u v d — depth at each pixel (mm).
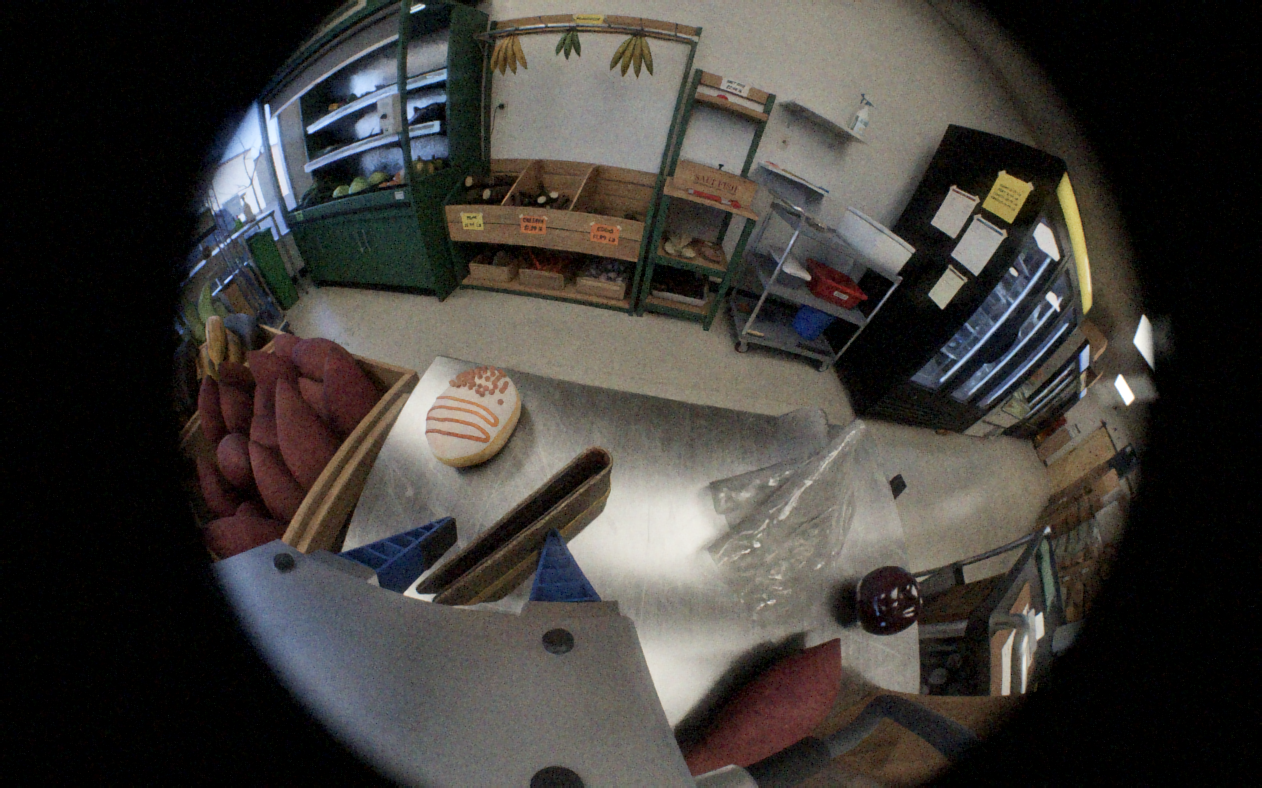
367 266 1114
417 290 1347
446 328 1264
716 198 1102
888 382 1290
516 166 1315
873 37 479
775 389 1535
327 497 102
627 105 1083
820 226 1156
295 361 142
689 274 1679
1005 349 838
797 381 1634
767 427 266
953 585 414
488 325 1352
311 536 73
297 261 1027
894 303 1283
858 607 134
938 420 1560
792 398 1520
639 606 142
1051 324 631
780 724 63
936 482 1329
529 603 51
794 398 1524
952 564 454
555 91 979
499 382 190
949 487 1321
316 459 106
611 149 1296
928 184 907
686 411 257
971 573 833
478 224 1159
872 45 526
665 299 1693
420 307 1313
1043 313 861
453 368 223
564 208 1297
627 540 171
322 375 162
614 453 214
